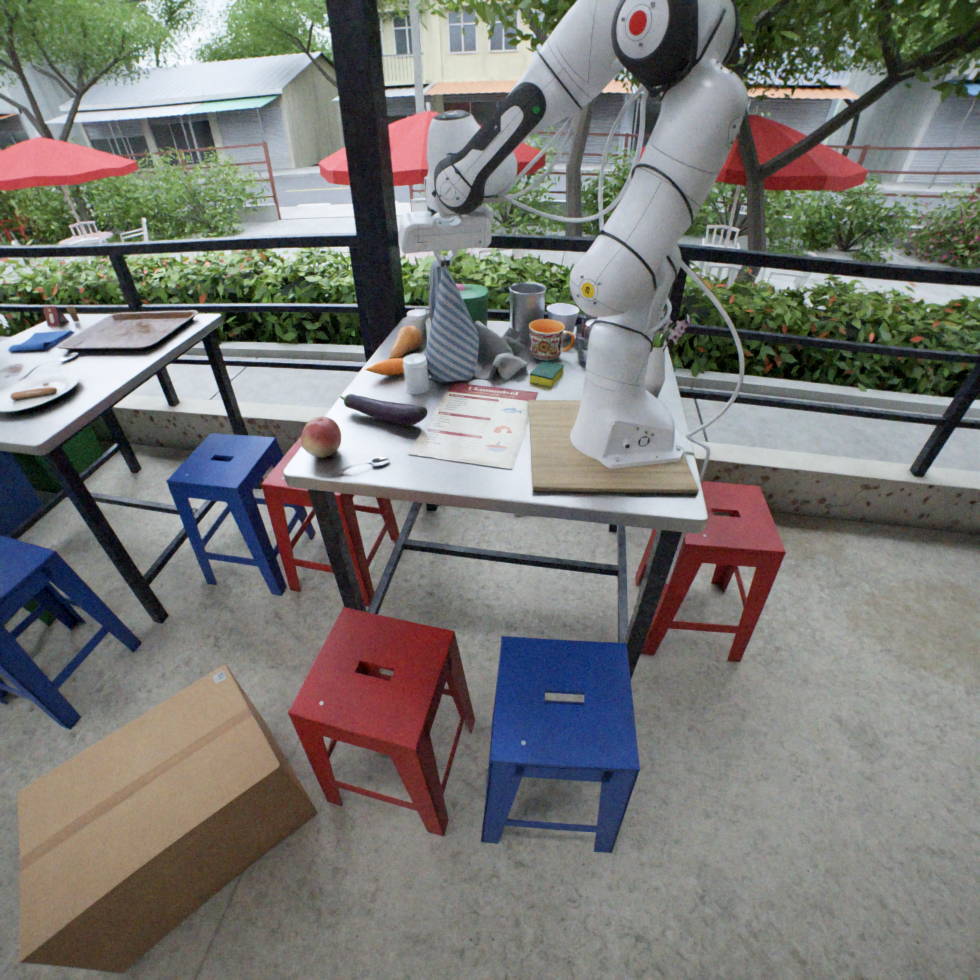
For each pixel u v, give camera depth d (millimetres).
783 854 1046
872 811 1103
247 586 1701
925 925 949
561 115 716
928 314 2596
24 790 903
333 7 1094
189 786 914
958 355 1464
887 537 1805
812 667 1407
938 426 1638
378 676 1285
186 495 1464
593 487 899
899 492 1760
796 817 1102
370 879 1037
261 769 945
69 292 3219
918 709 1287
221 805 889
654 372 1106
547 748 844
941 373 2519
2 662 1113
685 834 1091
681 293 1536
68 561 1789
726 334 1592
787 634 1501
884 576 1659
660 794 1164
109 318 1678
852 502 1830
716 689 1375
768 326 2716
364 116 1237
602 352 853
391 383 1233
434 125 846
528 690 931
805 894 988
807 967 904
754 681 1386
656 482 906
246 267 3275
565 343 1393
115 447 2084
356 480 946
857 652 1436
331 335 3223
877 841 1056
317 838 1101
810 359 2704
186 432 2278
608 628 1553
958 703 1296
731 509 1300
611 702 906
